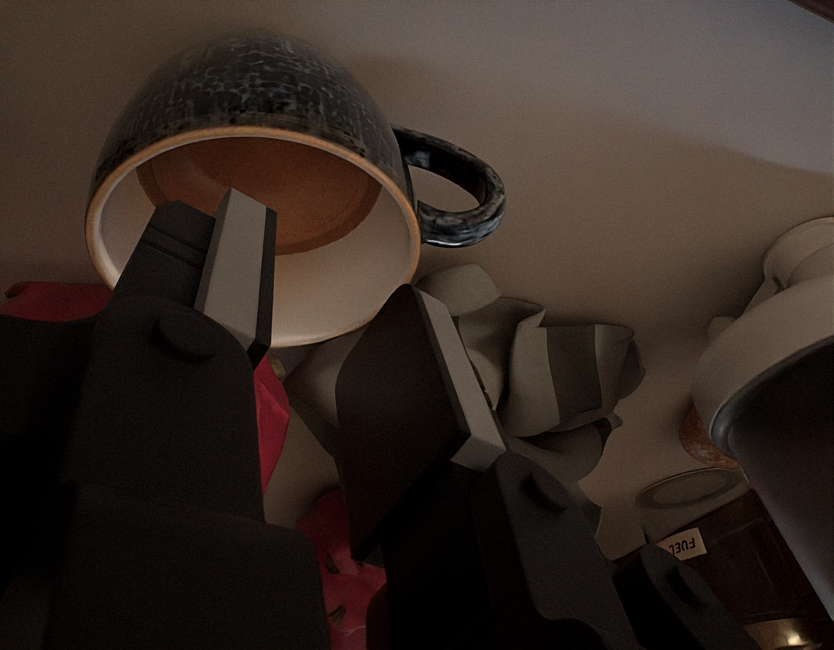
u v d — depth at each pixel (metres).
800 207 0.223
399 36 0.152
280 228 0.160
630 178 0.200
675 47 0.164
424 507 0.071
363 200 0.155
